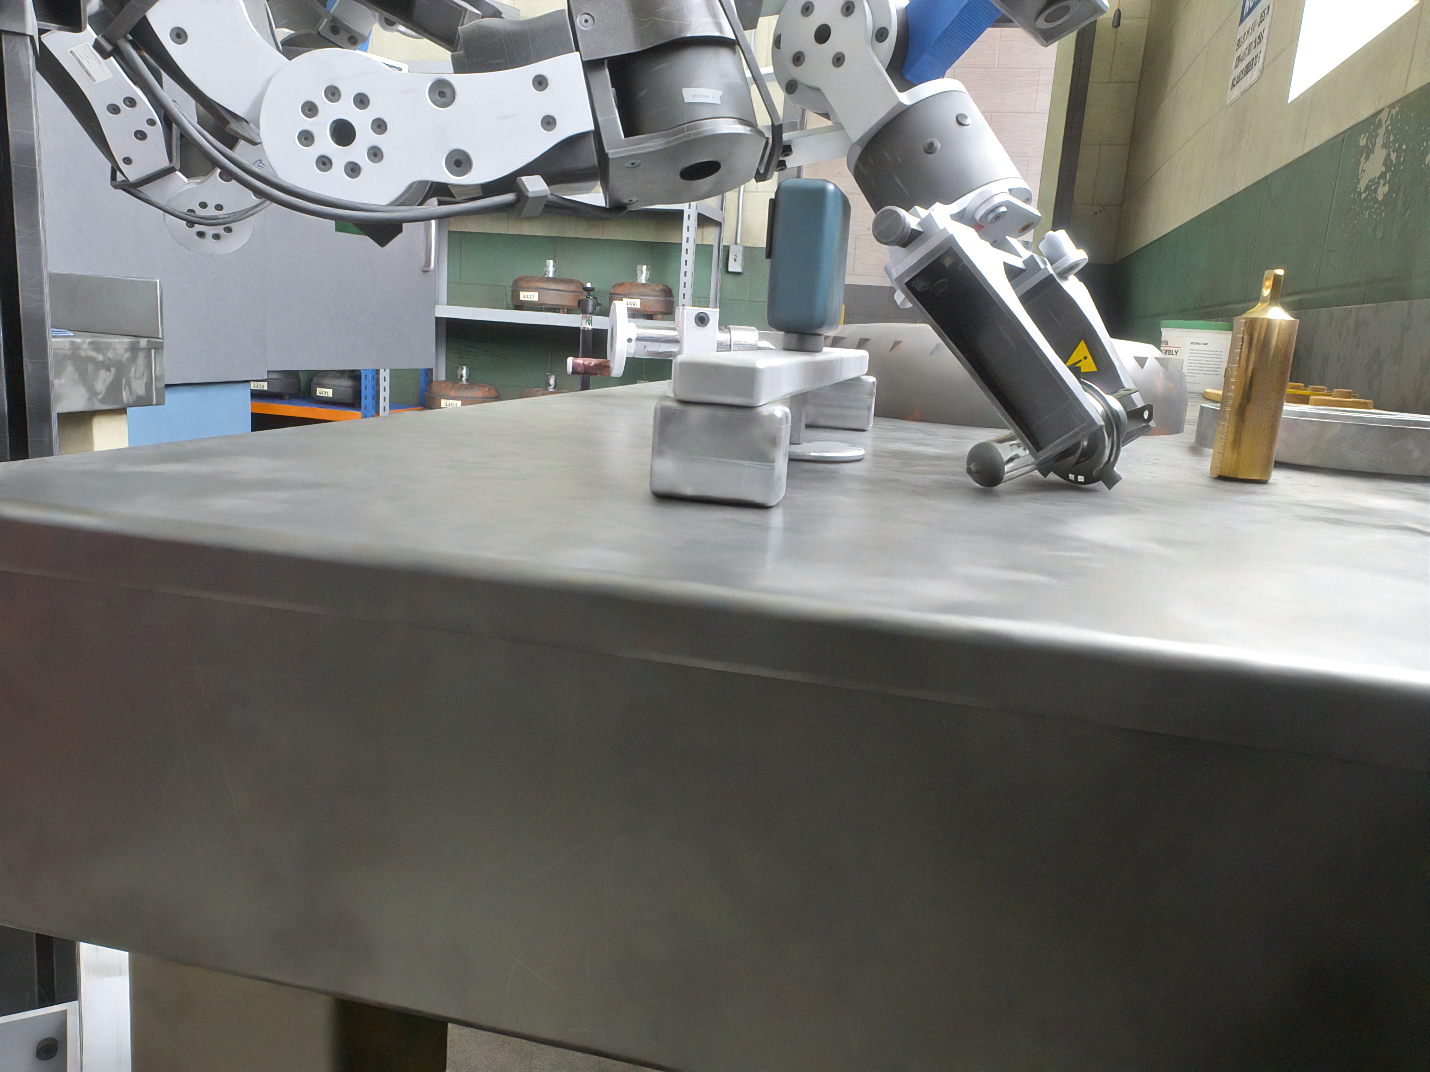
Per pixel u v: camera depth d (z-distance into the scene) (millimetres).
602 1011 249
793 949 235
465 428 487
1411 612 247
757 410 322
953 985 228
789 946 235
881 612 219
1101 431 410
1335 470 561
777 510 326
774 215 438
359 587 244
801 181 432
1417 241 1152
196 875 270
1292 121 1708
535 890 248
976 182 425
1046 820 217
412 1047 380
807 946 234
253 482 312
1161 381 714
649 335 728
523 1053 1437
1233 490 449
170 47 400
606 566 238
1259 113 1936
